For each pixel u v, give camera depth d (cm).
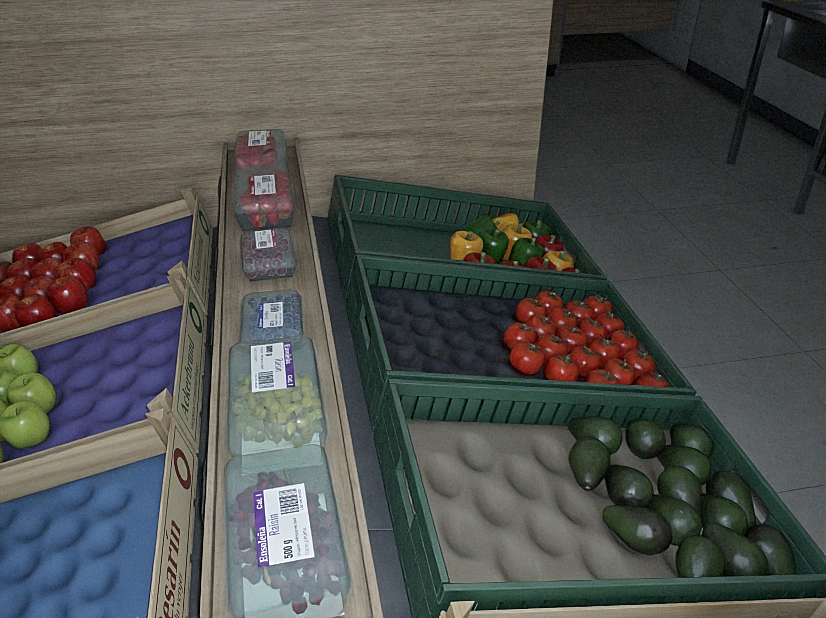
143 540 102.3
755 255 334.5
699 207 374.9
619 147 441.8
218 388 102.6
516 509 110.4
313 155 184.1
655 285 313.5
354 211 191.6
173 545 99.4
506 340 145.8
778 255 334.4
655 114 489.6
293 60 170.4
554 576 101.2
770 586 100.3
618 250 338.5
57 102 165.7
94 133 171.0
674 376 141.8
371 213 193.3
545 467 121.1
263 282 128.5
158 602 89.4
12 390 127.2
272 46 167.8
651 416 134.8
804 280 316.6
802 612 103.0
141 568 98.5
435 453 116.9
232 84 170.8
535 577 100.6
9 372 133.3
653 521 106.4
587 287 167.5
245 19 163.6
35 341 149.0
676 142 448.3
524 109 188.0
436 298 157.7
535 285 164.6
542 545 107.2
